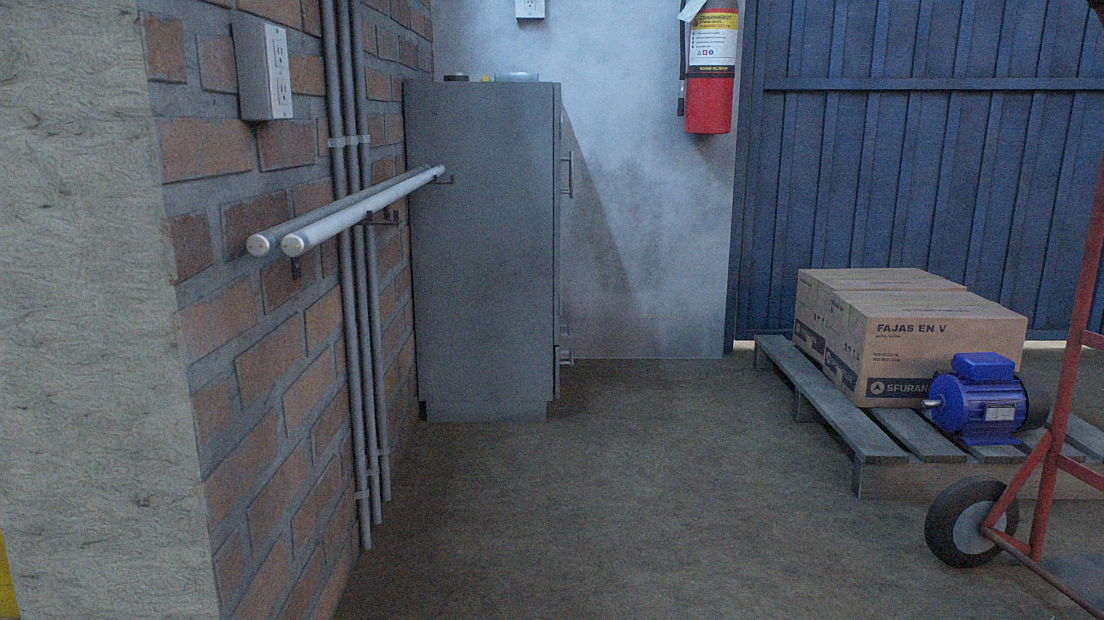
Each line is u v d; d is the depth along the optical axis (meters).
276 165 1.072
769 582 1.472
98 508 0.862
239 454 0.947
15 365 0.816
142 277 0.790
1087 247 1.340
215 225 0.890
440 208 2.063
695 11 2.340
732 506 1.756
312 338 1.239
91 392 0.825
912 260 2.863
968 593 1.439
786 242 2.845
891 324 1.966
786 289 2.893
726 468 1.944
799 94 2.702
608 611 1.387
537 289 2.124
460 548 1.587
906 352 1.983
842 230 2.833
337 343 1.389
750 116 2.690
